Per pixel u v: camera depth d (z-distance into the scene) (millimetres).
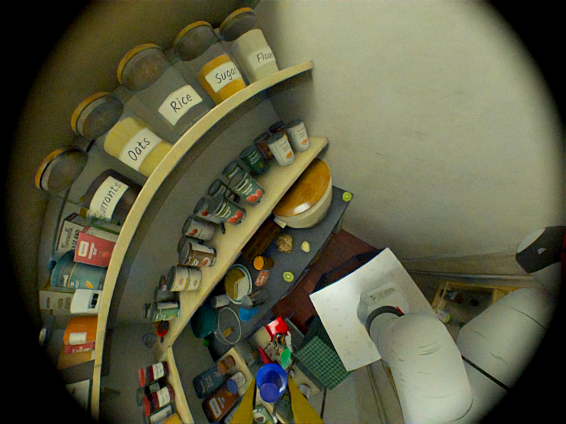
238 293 560
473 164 96
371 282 344
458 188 154
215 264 313
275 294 493
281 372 57
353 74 163
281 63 219
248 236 322
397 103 154
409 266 641
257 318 452
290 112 393
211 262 302
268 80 152
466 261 190
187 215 366
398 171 291
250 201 338
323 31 106
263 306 479
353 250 1113
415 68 79
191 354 318
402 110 158
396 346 70
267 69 181
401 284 286
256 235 730
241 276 577
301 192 409
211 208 284
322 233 560
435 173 192
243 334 421
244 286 570
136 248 224
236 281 569
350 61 140
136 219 102
